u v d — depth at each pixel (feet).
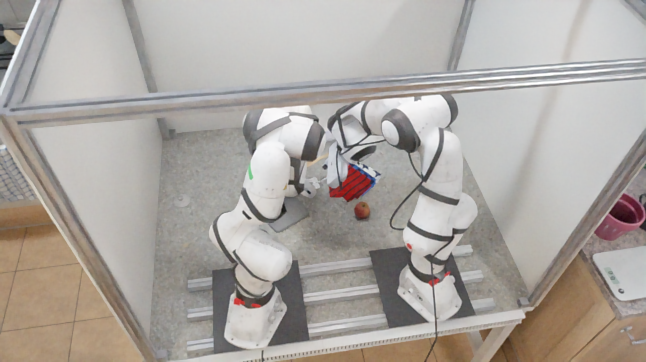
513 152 5.660
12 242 8.524
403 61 6.827
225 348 4.938
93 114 2.570
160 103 2.569
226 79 6.549
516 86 2.910
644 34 3.606
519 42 5.291
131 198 4.981
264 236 4.332
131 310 4.212
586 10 4.197
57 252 8.434
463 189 6.614
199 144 6.961
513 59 5.449
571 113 4.548
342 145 5.396
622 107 3.904
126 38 5.449
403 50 6.687
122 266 4.425
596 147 4.258
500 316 5.431
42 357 7.249
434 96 4.210
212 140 7.023
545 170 5.061
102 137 4.231
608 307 5.071
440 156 4.059
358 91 2.734
